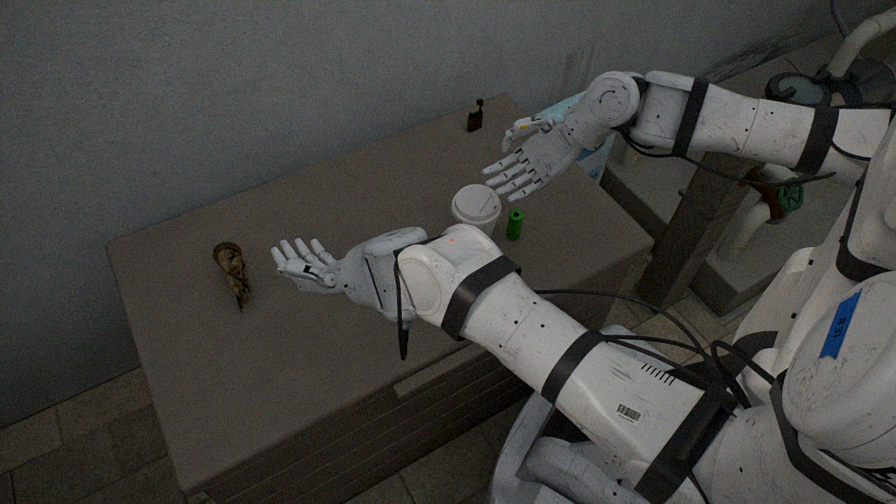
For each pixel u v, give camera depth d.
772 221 1.532
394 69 1.289
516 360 0.563
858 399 0.250
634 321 1.662
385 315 0.677
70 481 1.375
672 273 1.532
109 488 1.367
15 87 0.919
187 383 0.950
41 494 1.357
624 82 0.808
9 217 1.067
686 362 1.587
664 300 1.612
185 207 1.260
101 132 1.043
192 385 0.948
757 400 0.563
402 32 1.230
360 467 1.219
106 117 1.029
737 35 1.947
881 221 0.392
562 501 1.009
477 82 1.457
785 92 1.576
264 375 0.961
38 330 1.289
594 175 1.670
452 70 1.383
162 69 1.020
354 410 0.995
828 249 0.521
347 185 1.219
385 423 1.113
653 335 1.636
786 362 0.531
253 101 1.161
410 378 0.978
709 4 1.737
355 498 1.364
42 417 1.467
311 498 1.197
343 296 1.055
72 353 1.393
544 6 1.391
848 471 0.286
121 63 0.977
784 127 0.747
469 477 1.396
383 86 1.308
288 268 0.733
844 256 0.447
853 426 0.254
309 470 1.082
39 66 0.915
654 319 1.667
